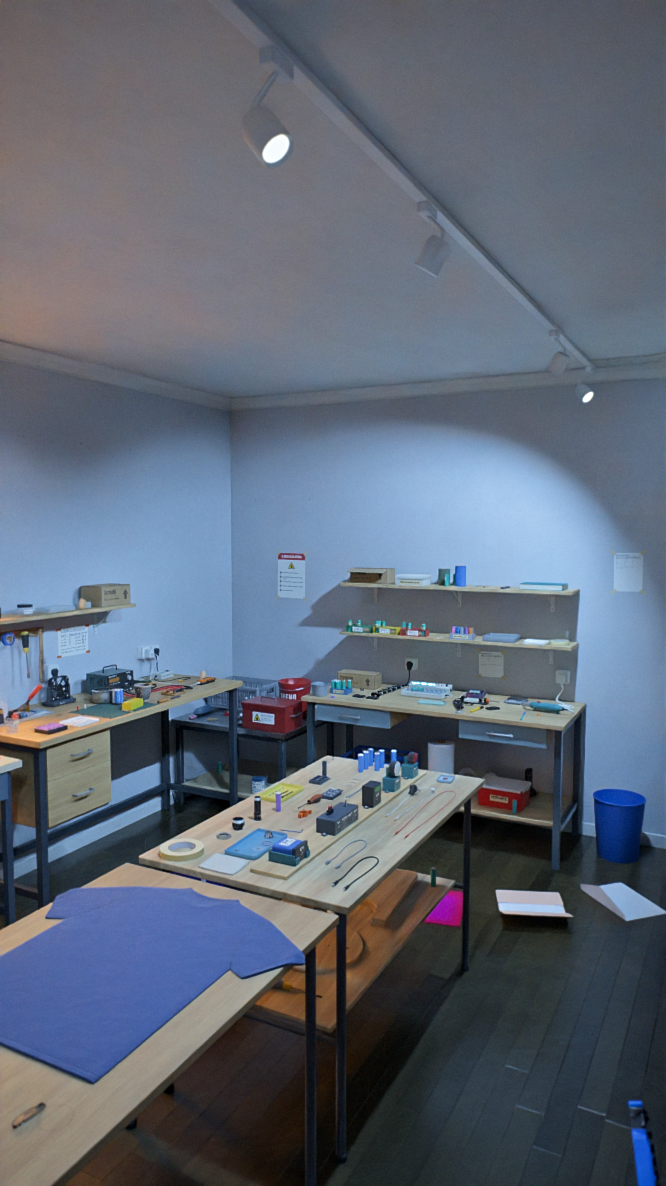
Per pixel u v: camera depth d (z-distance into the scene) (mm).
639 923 3547
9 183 2020
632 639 4379
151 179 1995
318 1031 2231
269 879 2243
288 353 3990
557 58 1477
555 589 4359
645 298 3021
